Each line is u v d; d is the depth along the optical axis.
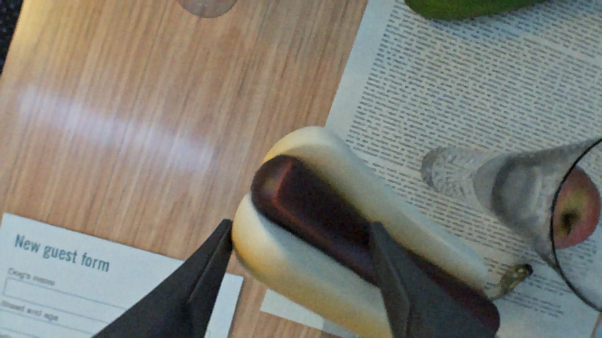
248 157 0.336
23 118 0.327
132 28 0.325
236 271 0.342
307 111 0.335
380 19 0.330
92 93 0.328
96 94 0.328
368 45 0.332
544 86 0.339
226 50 0.329
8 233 0.330
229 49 0.329
